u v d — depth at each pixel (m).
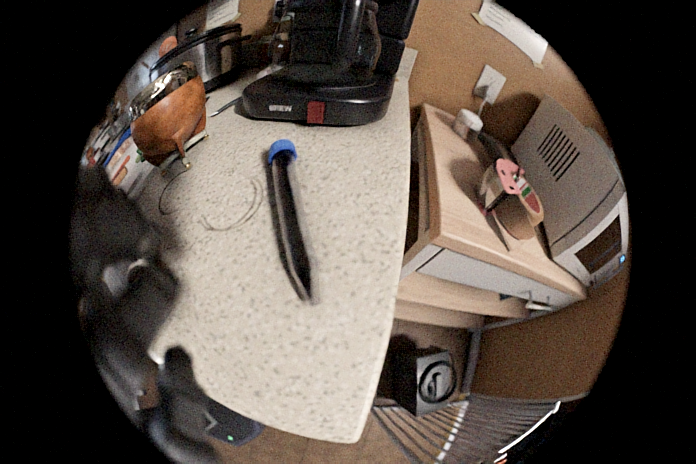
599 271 0.139
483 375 0.711
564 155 0.159
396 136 0.186
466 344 0.955
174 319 0.081
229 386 0.073
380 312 0.107
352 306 0.106
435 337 0.964
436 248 0.250
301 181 0.139
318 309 0.103
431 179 0.266
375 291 0.112
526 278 0.251
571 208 0.162
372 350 0.097
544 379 0.288
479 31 0.119
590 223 0.107
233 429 0.401
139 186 0.108
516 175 0.218
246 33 0.211
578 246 0.149
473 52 0.196
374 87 0.169
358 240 0.125
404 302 0.870
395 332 0.958
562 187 0.186
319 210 0.130
